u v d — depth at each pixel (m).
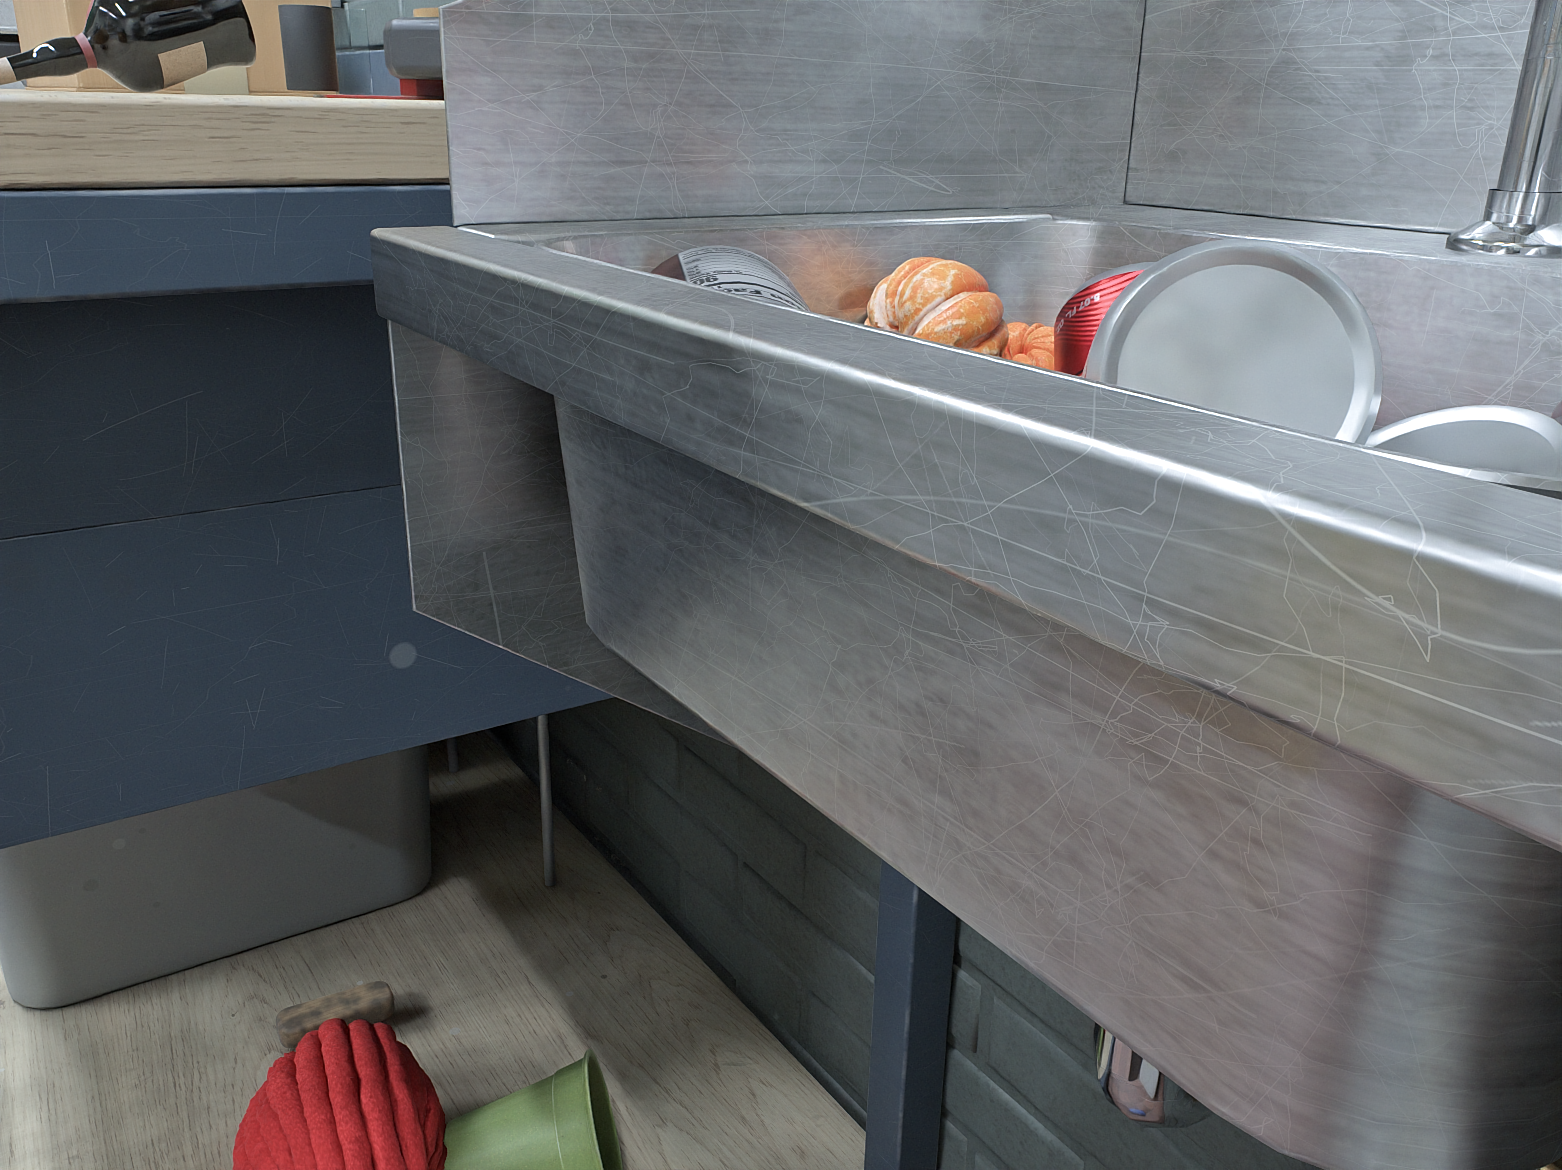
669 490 0.361
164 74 0.807
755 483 0.255
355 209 0.523
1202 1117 0.476
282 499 0.585
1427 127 0.497
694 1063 1.086
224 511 0.573
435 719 0.662
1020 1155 0.878
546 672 0.691
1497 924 0.193
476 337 0.367
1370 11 0.507
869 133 0.533
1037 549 0.190
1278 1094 0.223
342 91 1.572
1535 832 0.135
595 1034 1.117
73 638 0.554
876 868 0.965
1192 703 0.215
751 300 0.302
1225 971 0.225
